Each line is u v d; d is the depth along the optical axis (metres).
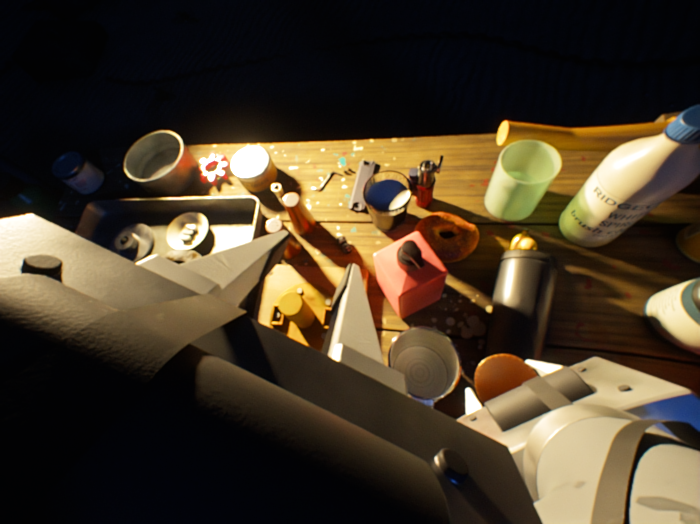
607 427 0.179
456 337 0.590
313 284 0.627
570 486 0.161
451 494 0.067
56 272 0.073
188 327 0.056
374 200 0.619
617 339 0.537
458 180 0.697
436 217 0.643
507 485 0.075
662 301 0.511
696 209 0.595
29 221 0.086
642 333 0.535
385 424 0.075
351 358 0.101
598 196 0.503
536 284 0.516
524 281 0.521
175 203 0.771
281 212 0.747
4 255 0.073
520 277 0.526
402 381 0.102
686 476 0.143
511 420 0.254
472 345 0.569
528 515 0.071
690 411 0.215
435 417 0.085
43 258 0.074
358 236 0.688
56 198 1.069
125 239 0.769
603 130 0.579
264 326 0.087
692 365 0.514
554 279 0.528
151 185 0.775
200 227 0.762
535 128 0.586
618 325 0.544
